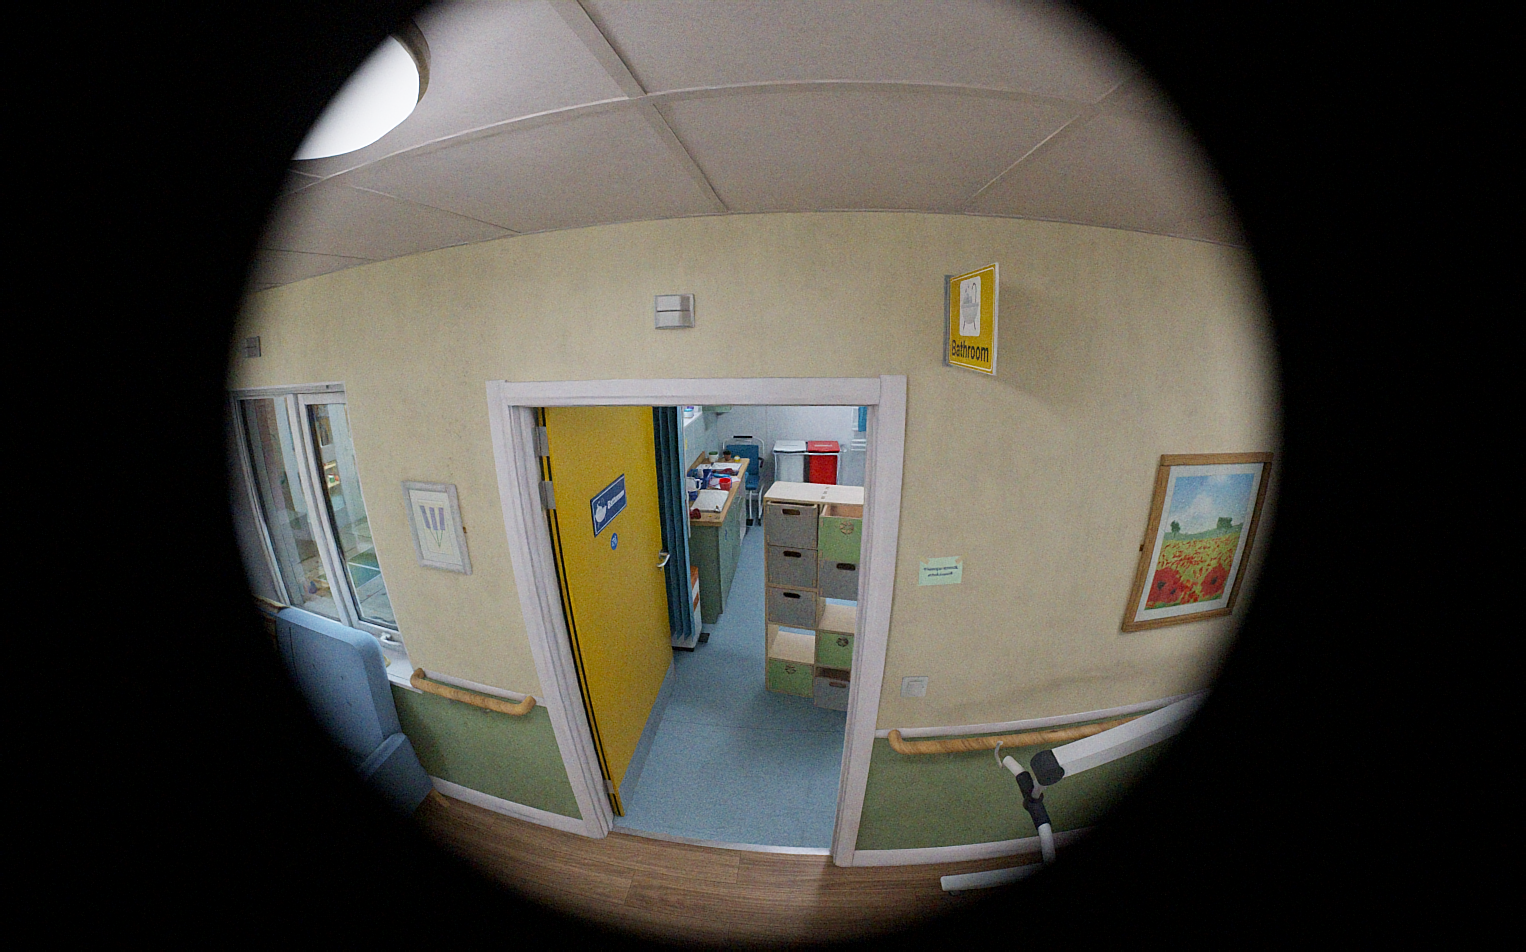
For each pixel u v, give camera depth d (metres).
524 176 0.759
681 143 0.678
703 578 3.445
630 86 0.481
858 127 0.621
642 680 2.239
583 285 1.226
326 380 1.391
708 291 1.196
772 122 0.611
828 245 1.141
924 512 1.250
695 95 0.515
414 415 1.368
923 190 0.920
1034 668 1.314
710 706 2.639
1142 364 1.100
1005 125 0.564
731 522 3.950
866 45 0.406
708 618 3.515
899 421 1.192
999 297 1.118
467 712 1.629
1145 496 1.168
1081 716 1.331
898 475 1.220
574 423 1.625
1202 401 1.093
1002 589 1.271
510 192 0.838
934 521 1.252
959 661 1.333
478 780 1.738
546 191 0.863
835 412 5.664
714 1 0.336
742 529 5.046
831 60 0.440
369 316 1.320
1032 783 0.956
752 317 1.197
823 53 0.426
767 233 1.151
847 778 1.478
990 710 1.361
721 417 5.825
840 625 2.606
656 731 2.408
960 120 0.568
